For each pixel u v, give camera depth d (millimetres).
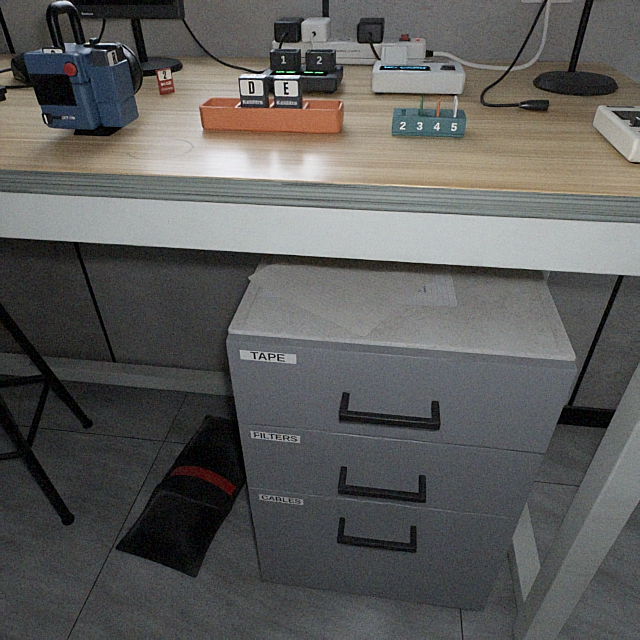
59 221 532
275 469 807
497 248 481
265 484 835
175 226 516
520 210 443
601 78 714
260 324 684
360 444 744
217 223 507
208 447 1276
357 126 588
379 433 724
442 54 867
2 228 547
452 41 908
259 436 764
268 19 928
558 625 862
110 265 1307
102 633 987
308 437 751
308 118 556
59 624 1001
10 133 580
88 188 490
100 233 533
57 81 527
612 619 997
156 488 1221
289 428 747
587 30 871
